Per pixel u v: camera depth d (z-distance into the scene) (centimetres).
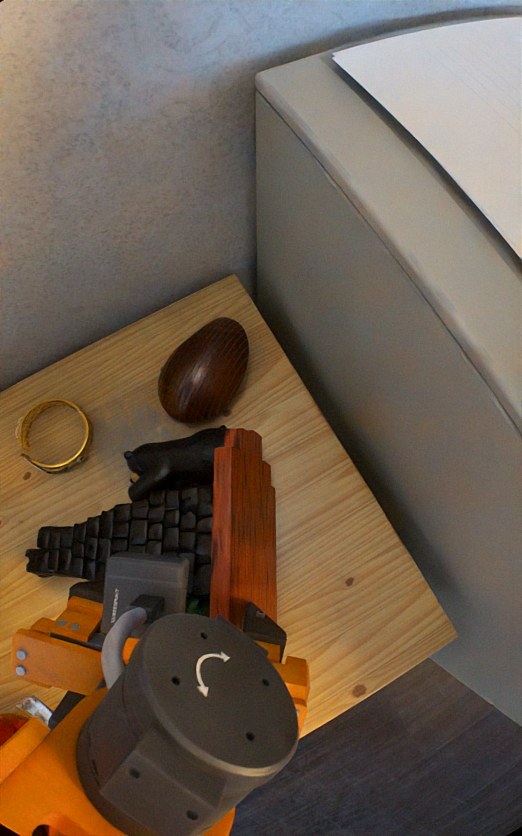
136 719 10.2
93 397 42.3
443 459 29.1
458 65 24.7
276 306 47.3
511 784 97.5
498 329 20.5
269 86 24.8
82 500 39.6
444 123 23.1
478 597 35.0
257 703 12.0
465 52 25.2
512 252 21.7
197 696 10.9
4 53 17.9
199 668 12.0
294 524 39.2
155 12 20.1
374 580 38.0
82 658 20.9
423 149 23.5
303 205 29.1
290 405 42.2
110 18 19.2
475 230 22.0
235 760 9.6
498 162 22.4
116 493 39.8
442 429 27.2
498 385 20.0
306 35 25.8
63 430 41.4
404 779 99.1
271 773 10.0
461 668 50.9
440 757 100.5
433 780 98.8
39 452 40.8
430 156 23.4
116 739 10.4
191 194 34.5
